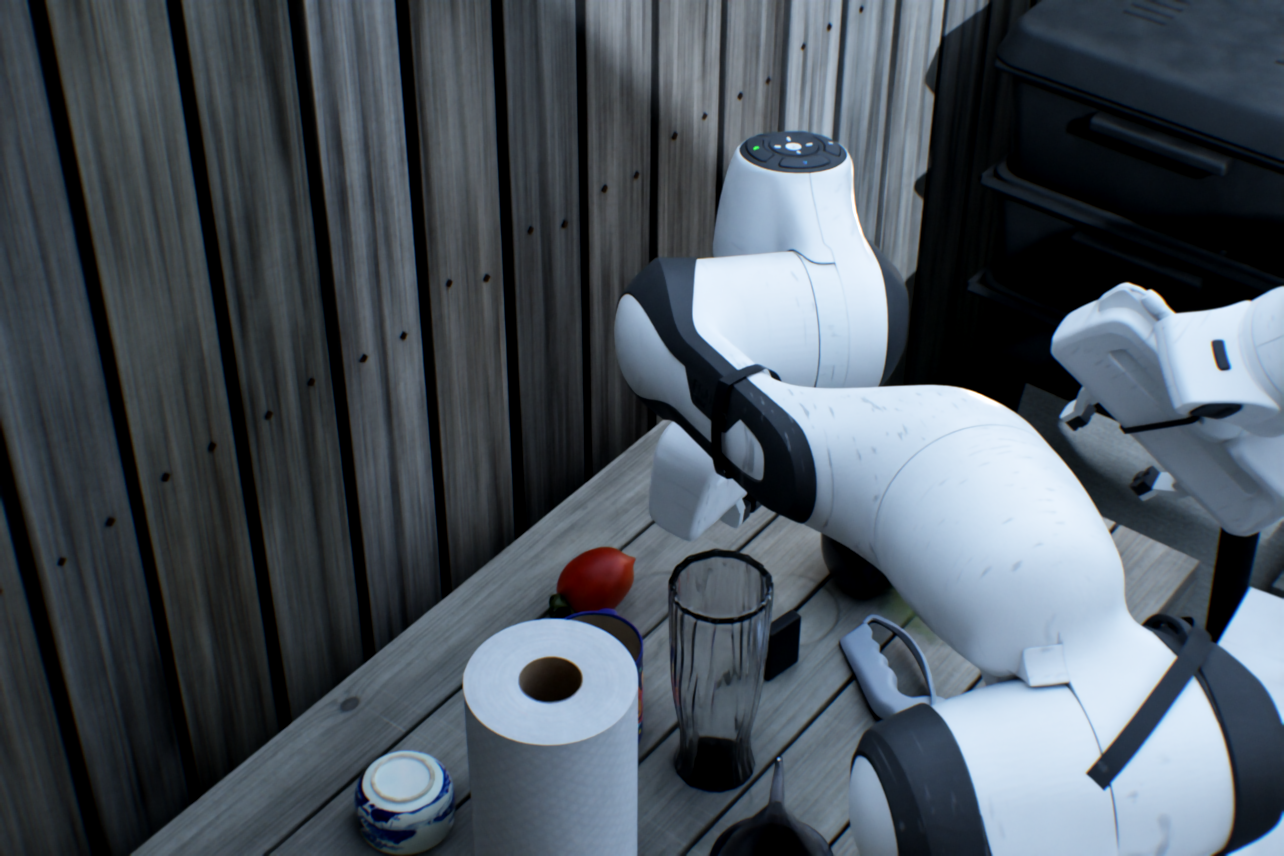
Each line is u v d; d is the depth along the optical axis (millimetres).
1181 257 2286
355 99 1674
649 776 1727
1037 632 1012
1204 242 2535
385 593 1993
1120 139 2240
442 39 1733
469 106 1799
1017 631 1012
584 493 2002
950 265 2790
